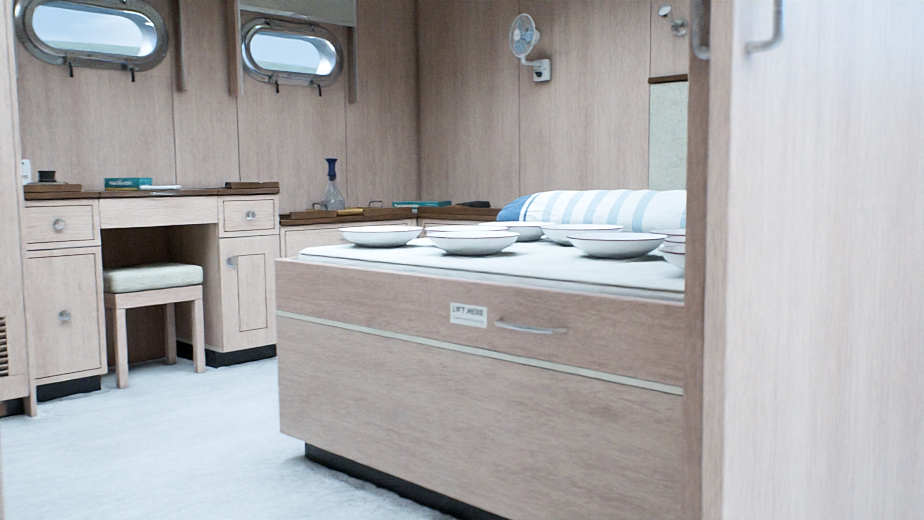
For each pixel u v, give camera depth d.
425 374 1.901
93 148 3.454
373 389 2.041
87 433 2.638
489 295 1.739
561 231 2.239
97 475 2.263
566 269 1.710
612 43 3.782
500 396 1.739
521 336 1.685
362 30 4.412
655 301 1.463
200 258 3.517
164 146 3.672
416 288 1.900
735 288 0.983
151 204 3.181
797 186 1.091
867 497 1.362
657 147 3.601
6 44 2.674
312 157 4.235
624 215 2.493
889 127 1.327
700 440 1.076
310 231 3.712
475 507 1.891
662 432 1.468
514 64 4.200
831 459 1.238
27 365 2.779
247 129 3.959
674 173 3.553
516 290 1.685
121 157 3.539
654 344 1.466
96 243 3.043
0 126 2.676
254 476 2.239
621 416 1.527
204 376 3.379
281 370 2.327
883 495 1.420
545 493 1.673
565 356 1.609
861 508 1.345
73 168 3.402
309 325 2.214
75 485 2.191
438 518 1.939
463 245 1.975
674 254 1.534
